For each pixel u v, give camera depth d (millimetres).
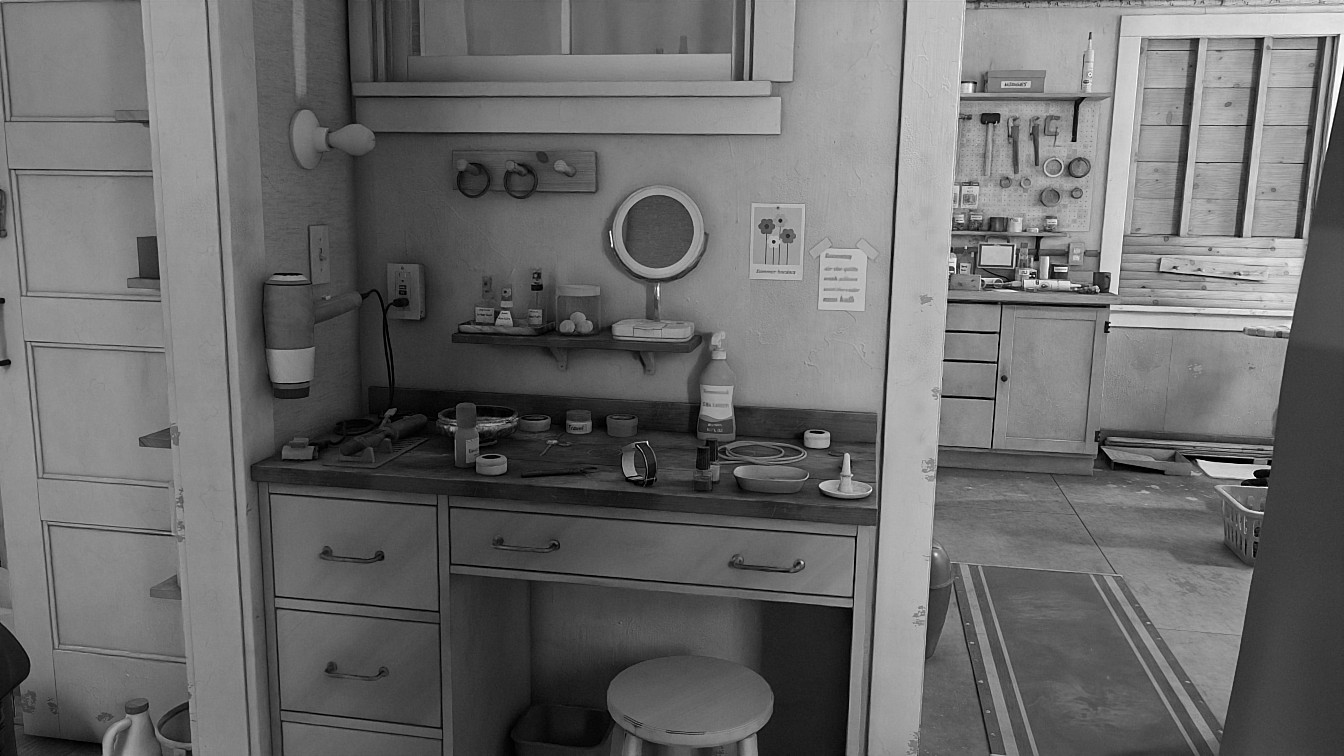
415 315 2165
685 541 1712
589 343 2001
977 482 4969
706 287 2079
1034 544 4084
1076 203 5401
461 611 1865
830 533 1664
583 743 2233
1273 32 5104
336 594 1851
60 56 2218
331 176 2087
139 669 2429
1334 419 315
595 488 1707
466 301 2179
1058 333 4979
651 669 1948
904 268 1982
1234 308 5369
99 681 2455
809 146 1997
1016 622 3312
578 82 2029
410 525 1800
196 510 1829
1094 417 5007
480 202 2137
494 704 2065
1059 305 5497
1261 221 5330
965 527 4282
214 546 1834
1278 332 3790
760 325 2072
